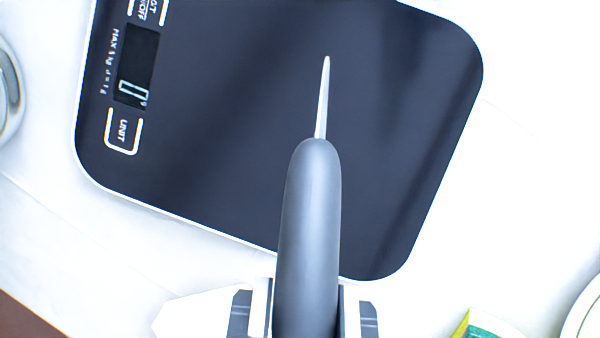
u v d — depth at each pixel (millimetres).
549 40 425
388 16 420
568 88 435
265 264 534
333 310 264
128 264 560
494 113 452
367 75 438
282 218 265
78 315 596
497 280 503
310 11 428
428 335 534
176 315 540
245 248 531
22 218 563
